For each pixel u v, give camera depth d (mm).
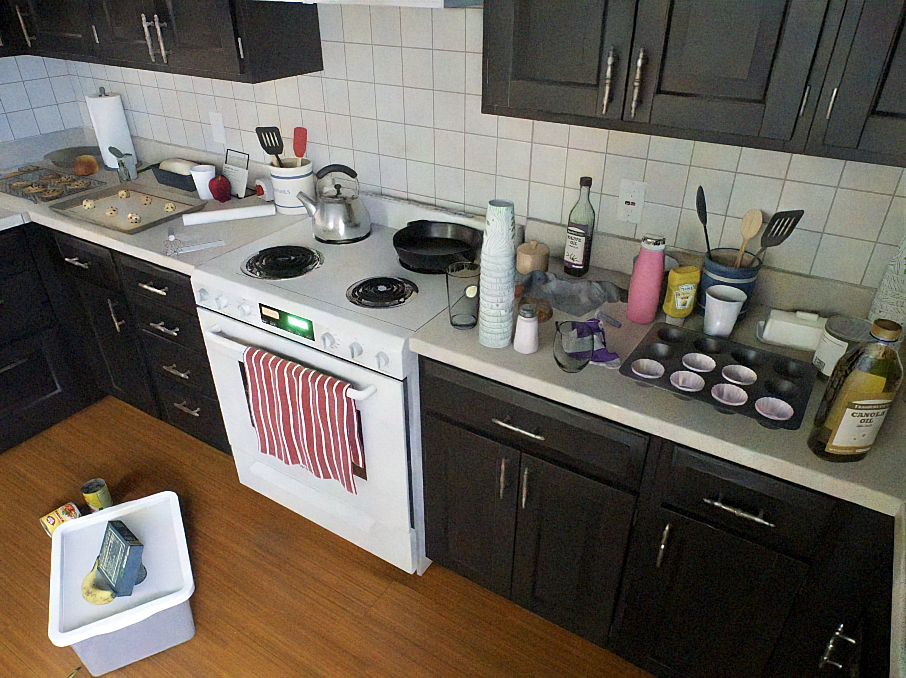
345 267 1843
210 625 1870
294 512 2249
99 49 2146
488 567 1784
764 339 1469
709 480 1253
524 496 1513
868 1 1027
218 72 1903
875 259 1473
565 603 1666
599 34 1275
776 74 1139
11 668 1757
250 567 2047
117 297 2214
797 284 1572
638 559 1479
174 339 2147
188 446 2551
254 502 2290
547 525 1573
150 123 2672
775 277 1592
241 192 2359
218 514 2241
